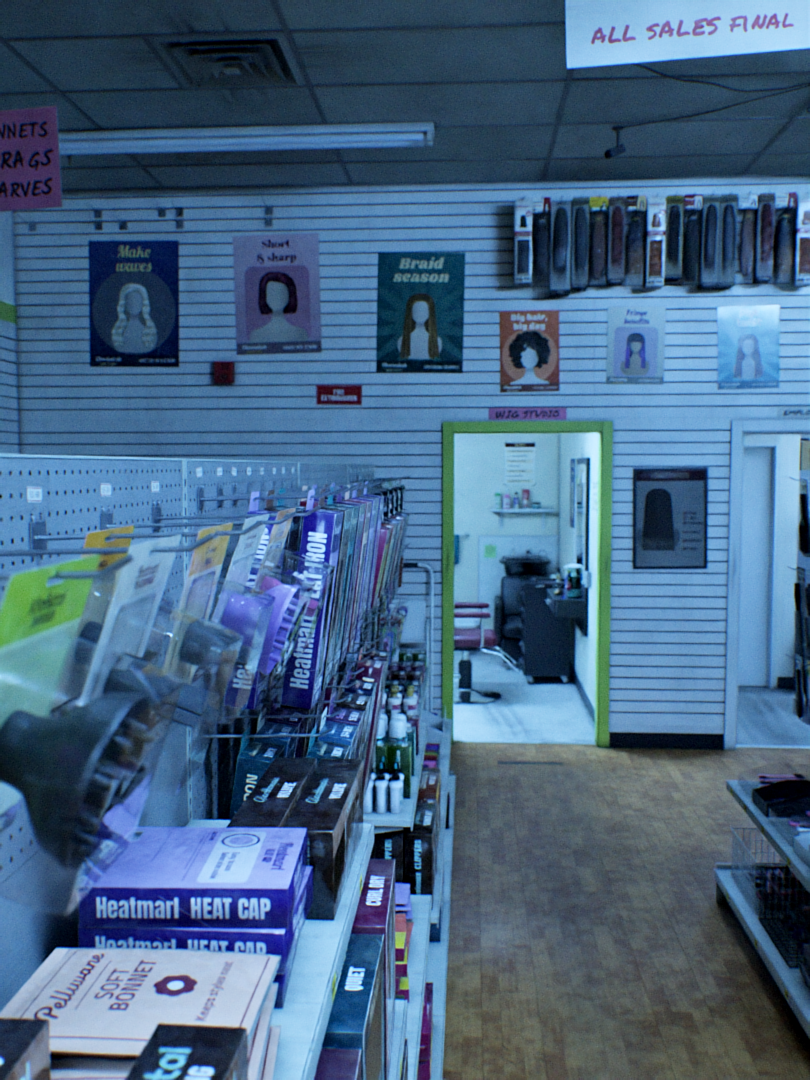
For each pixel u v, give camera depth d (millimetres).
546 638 8523
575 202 6247
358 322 6563
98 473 1399
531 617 8515
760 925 3734
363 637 3517
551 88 4844
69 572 728
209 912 1200
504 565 9774
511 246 6460
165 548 954
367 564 2711
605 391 6484
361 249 6528
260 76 4665
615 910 4204
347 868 1589
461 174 6256
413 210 6487
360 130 5347
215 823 1841
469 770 6141
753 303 6381
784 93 4911
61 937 1278
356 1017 1289
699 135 5527
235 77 4627
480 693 8066
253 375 6636
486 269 6482
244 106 5091
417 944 2779
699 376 6437
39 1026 856
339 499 2349
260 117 5254
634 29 2366
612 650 6601
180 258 6614
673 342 6433
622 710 6624
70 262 6667
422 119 5277
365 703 2348
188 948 1202
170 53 4447
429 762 4559
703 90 4859
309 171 6220
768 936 3646
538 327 6483
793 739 6828
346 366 6589
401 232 6502
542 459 10113
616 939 3947
